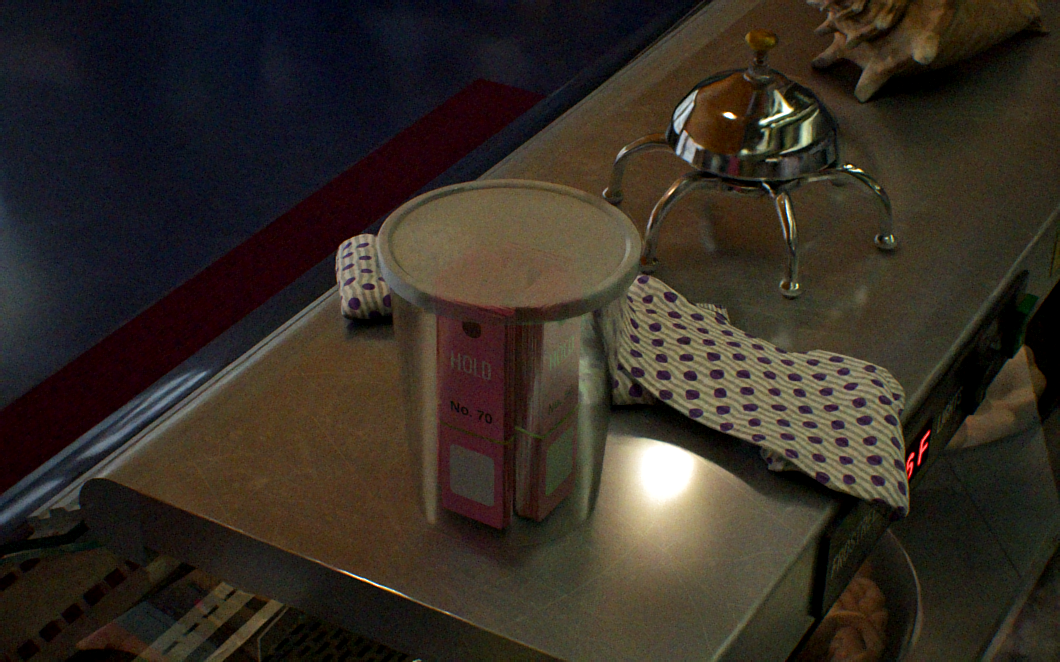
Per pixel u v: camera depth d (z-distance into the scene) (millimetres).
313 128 4226
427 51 4572
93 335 3517
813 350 1084
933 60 1350
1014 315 1165
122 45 4573
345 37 4631
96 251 3769
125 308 3596
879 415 1009
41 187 3982
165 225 3859
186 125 4228
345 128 4229
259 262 3731
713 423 1009
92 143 4150
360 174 4038
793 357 1059
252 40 4608
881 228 1179
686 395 1025
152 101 4325
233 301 3610
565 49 4594
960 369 1099
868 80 1358
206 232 3838
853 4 1338
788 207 1129
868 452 991
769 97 1143
